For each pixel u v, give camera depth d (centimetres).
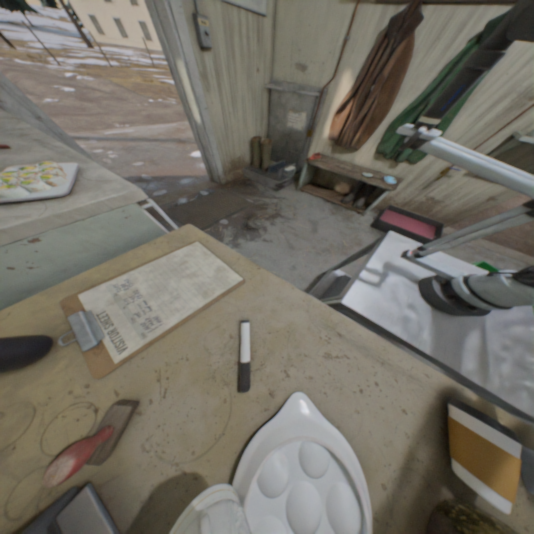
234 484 18.1
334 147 161.0
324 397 24.7
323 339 30.1
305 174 177.4
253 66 126.8
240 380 24.2
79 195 30.5
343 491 17.8
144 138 264.3
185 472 19.2
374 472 20.5
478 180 122.8
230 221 149.1
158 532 16.7
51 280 34.1
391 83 107.6
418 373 27.9
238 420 22.3
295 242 139.0
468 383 34.8
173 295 32.5
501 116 96.0
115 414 20.5
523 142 87.0
